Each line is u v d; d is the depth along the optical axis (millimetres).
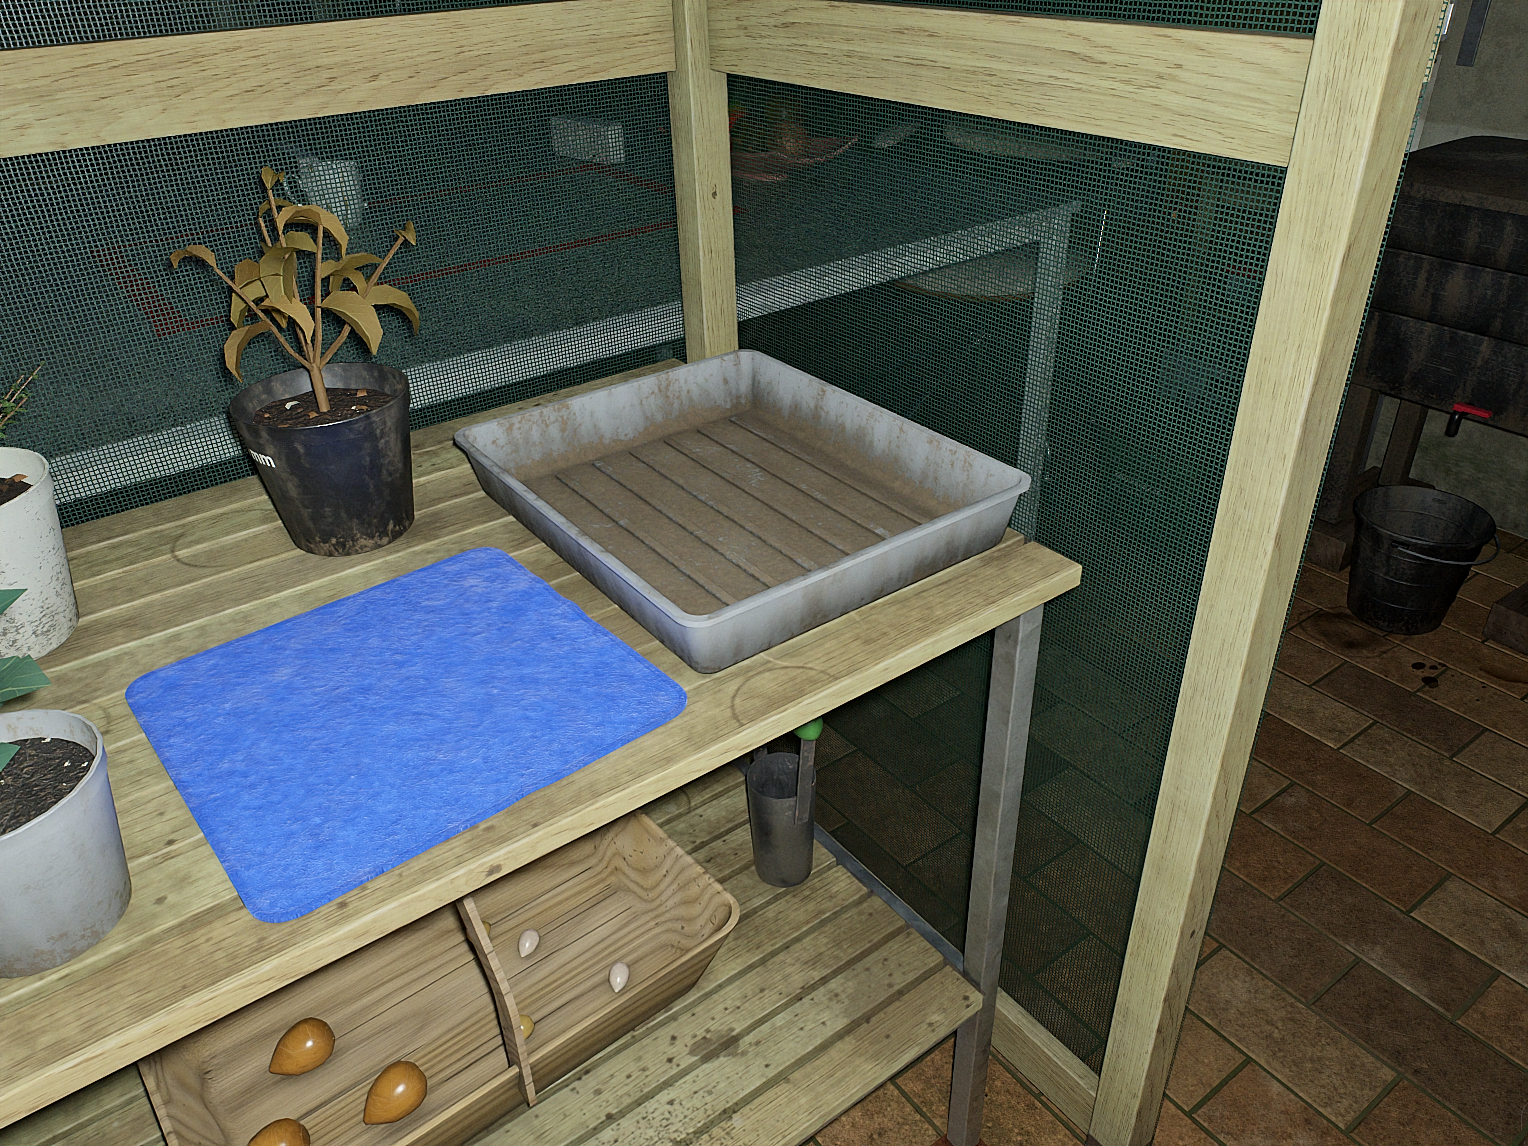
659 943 1066
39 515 715
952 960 1084
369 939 555
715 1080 963
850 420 947
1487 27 2035
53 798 512
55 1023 500
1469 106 2099
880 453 925
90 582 834
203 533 887
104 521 911
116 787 635
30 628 730
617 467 961
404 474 851
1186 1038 1323
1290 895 1501
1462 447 2314
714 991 1051
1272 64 660
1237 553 766
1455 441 2322
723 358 1033
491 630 752
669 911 1070
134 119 860
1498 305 1786
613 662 717
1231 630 792
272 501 931
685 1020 1015
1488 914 1465
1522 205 1695
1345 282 657
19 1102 477
